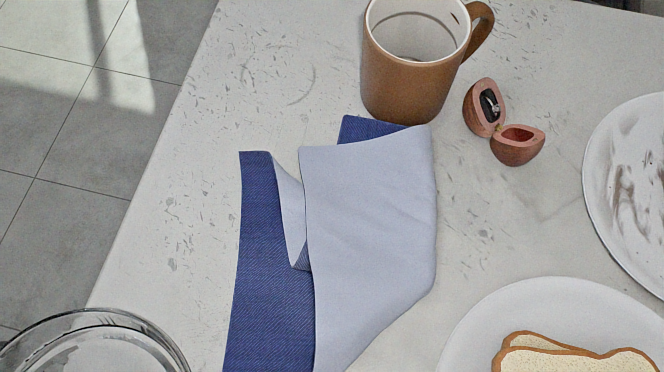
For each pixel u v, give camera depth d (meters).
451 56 0.372
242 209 0.423
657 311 0.396
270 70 0.481
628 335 0.378
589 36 0.501
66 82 1.352
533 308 0.384
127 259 0.408
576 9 0.514
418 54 0.470
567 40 0.498
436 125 0.459
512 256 0.412
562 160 0.447
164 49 1.397
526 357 0.351
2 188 1.231
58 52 1.390
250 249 0.410
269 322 0.387
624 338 0.378
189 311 0.392
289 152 0.447
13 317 1.111
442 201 0.430
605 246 0.416
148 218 0.422
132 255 0.409
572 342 0.380
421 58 0.472
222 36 0.496
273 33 0.498
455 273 0.406
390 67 0.380
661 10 1.279
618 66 0.487
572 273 0.407
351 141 0.447
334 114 0.463
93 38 1.410
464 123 0.460
